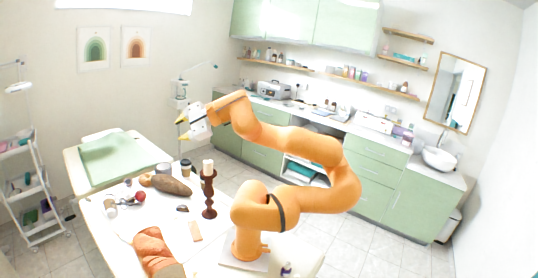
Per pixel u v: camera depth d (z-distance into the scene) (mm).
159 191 1001
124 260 604
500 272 763
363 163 1866
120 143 1265
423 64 1662
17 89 653
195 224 841
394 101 2008
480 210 1384
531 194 743
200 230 835
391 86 1883
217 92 2636
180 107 1947
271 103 2226
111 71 1524
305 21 1964
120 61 1551
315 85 2448
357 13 1672
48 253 938
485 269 940
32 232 866
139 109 1919
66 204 1426
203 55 2356
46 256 908
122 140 1286
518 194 892
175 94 2000
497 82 1334
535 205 672
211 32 2307
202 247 757
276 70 2673
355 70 2143
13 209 916
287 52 2515
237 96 612
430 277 1396
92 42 1257
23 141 813
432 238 1630
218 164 2682
